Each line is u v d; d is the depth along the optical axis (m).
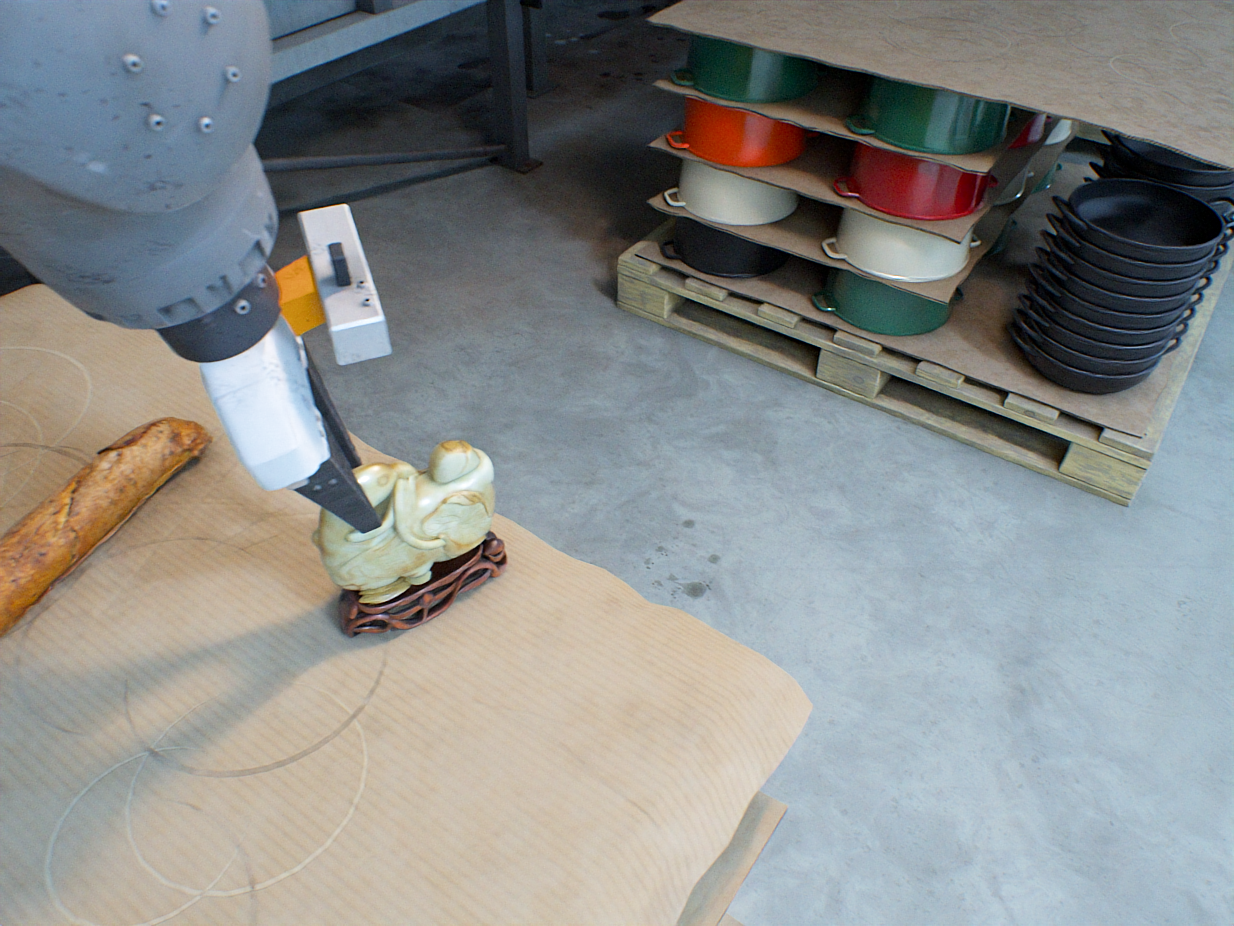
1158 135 1.498
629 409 2.039
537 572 0.703
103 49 0.265
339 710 0.613
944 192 1.779
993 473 1.903
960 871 1.313
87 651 0.645
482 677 0.633
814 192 1.898
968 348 1.967
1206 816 1.375
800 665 1.560
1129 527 1.797
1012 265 2.210
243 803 0.566
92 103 0.270
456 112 3.169
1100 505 1.840
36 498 0.752
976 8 1.912
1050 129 2.130
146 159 0.295
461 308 2.316
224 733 0.600
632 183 2.807
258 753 0.590
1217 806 1.387
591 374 2.128
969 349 1.965
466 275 2.427
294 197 2.723
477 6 2.904
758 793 0.701
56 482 0.765
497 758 0.590
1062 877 1.308
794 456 1.935
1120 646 1.595
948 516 1.814
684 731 0.605
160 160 0.299
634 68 3.472
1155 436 1.778
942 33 1.803
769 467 1.910
